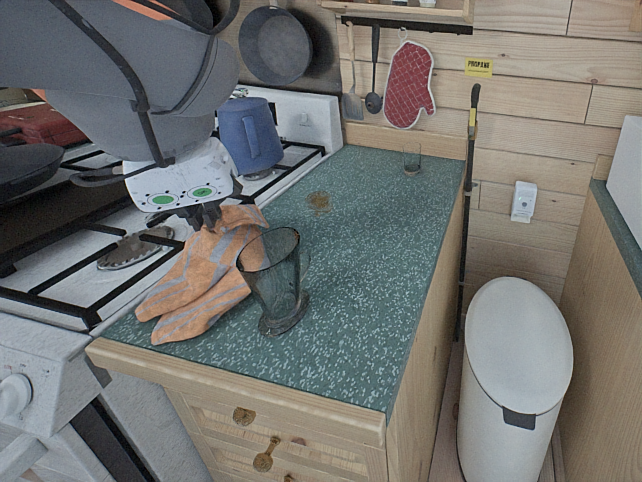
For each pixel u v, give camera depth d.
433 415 0.760
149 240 0.485
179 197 0.364
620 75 0.733
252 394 0.325
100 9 0.200
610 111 0.769
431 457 0.809
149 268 0.433
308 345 0.375
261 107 0.679
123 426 0.411
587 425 0.679
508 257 1.001
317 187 0.696
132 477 0.435
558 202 0.892
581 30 0.712
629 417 0.506
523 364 0.605
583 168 0.839
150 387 0.438
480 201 0.939
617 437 0.539
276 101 0.839
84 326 0.388
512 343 0.638
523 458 0.617
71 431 0.357
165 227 0.539
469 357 0.629
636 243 0.592
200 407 0.454
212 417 0.464
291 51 0.836
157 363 0.346
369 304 0.432
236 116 0.638
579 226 0.899
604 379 0.617
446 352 0.926
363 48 0.822
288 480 0.489
